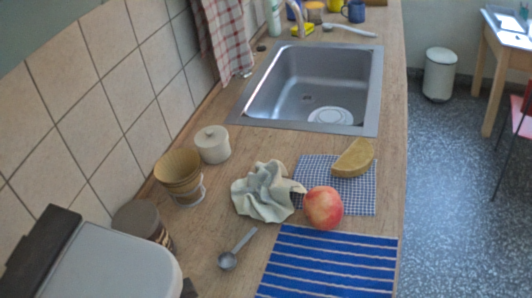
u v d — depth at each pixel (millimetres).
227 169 908
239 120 1055
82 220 414
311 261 679
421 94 2581
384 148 890
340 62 1386
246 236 721
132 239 384
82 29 593
